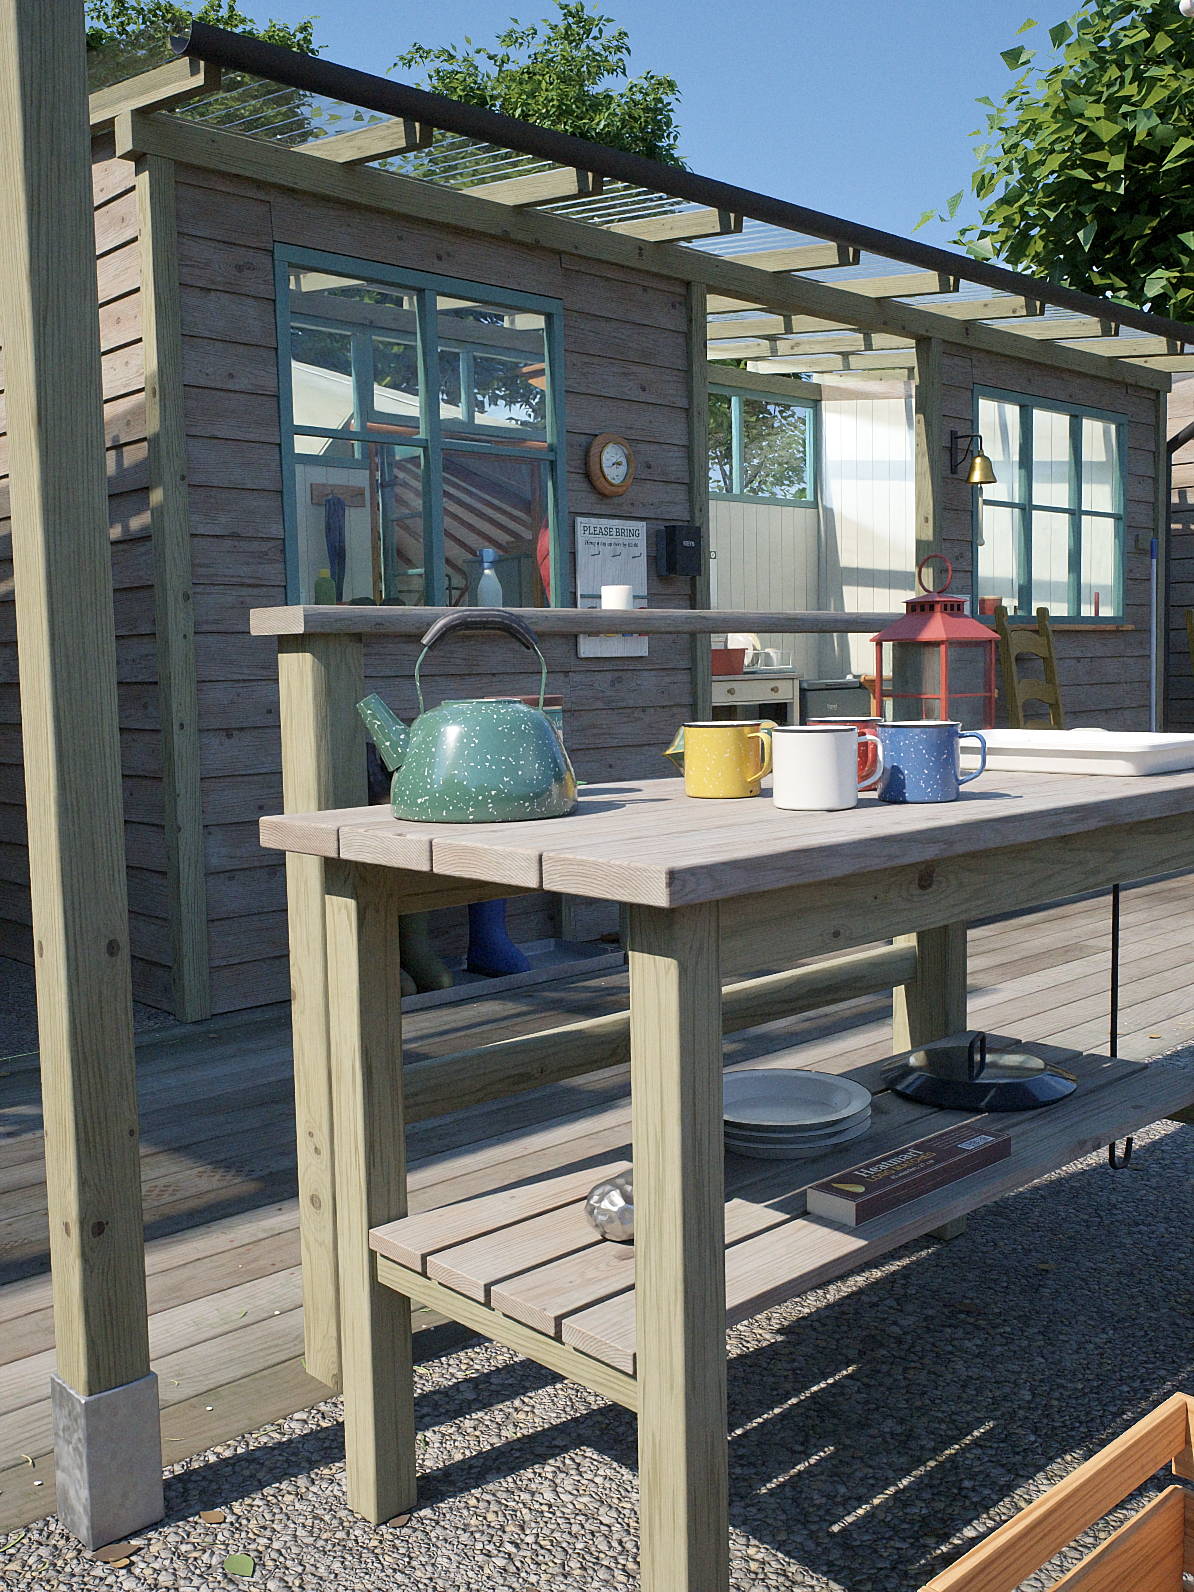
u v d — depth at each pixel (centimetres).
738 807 149.6
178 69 332.6
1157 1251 219.2
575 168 408.5
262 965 388.4
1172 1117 197.6
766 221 444.1
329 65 332.9
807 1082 181.7
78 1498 150.8
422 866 129.9
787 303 515.6
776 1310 202.0
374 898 148.9
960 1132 168.4
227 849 379.2
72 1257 148.6
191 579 365.9
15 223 140.2
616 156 394.4
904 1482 159.5
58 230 141.1
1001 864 148.3
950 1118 181.8
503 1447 168.2
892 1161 159.2
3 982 425.3
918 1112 184.4
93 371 144.1
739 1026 233.8
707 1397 120.0
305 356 1996.6
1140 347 655.8
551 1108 294.9
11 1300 210.1
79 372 143.2
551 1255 142.4
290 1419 175.4
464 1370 186.7
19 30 137.7
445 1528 152.7
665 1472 120.1
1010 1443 166.9
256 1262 221.7
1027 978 403.2
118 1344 151.0
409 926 397.0
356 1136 150.1
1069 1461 162.9
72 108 141.4
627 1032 216.6
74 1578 145.6
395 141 371.6
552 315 445.2
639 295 469.9
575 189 409.2
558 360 446.7
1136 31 2730.2
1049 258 3142.3
